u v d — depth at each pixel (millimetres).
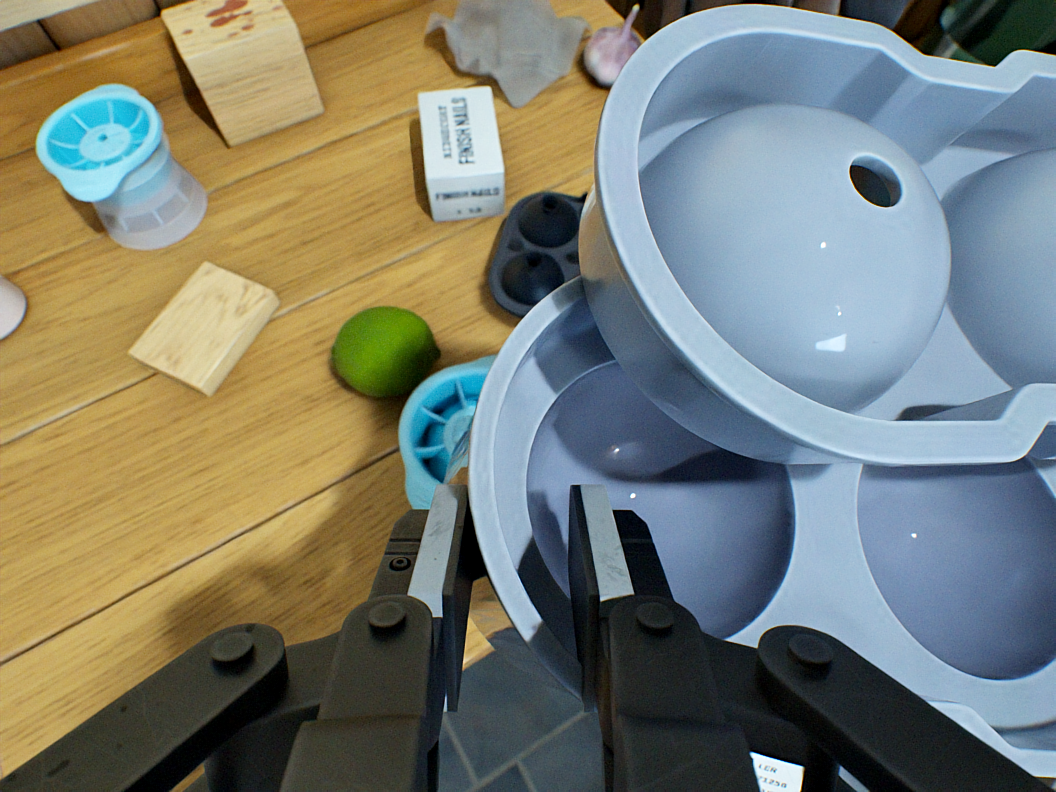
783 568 141
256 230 525
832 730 70
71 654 387
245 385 464
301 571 408
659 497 170
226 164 556
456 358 475
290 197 540
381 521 422
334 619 396
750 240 106
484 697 1187
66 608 398
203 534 418
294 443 445
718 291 109
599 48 569
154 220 529
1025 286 133
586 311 138
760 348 110
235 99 529
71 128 477
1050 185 135
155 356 453
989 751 66
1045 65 143
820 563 142
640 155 138
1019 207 136
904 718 70
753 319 108
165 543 415
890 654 139
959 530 181
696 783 58
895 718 70
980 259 139
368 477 435
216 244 519
